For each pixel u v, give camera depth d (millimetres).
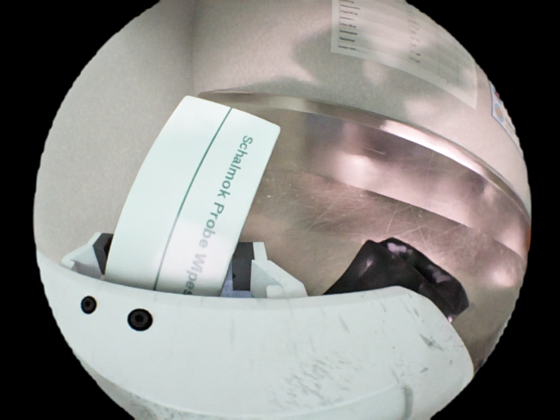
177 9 154
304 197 272
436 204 253
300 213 254
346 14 161
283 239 228
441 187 234
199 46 251
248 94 262
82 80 88
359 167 269
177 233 89
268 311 57
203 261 91
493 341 99
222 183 99
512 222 181
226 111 105
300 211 256
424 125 233
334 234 234
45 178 92
